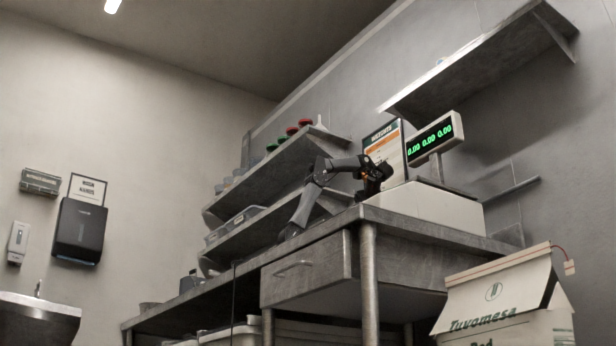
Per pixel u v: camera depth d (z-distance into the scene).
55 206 2.949
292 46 3.663
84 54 3.442
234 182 3.138
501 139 1.869
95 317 2.835
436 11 2.378
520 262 1.078
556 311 0.944
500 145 1.866
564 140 1.625
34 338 2.342
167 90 3.729
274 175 3.032
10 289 2.605
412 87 1.990
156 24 3.431
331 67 3.083
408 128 2.347
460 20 2.219
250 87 4.097
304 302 1.507
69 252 2.799
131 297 3.010
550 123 1.691
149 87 3.651
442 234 1.417
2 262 2.634
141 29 3.469
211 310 2.288
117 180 3.252
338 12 3.354
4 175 2.824
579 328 1.393
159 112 3.622
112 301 2.933
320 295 1.431
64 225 2.816
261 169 2.967
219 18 3.400
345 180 2.659
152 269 3.159
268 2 3.274
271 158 2.804
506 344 0.966
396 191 1.423
